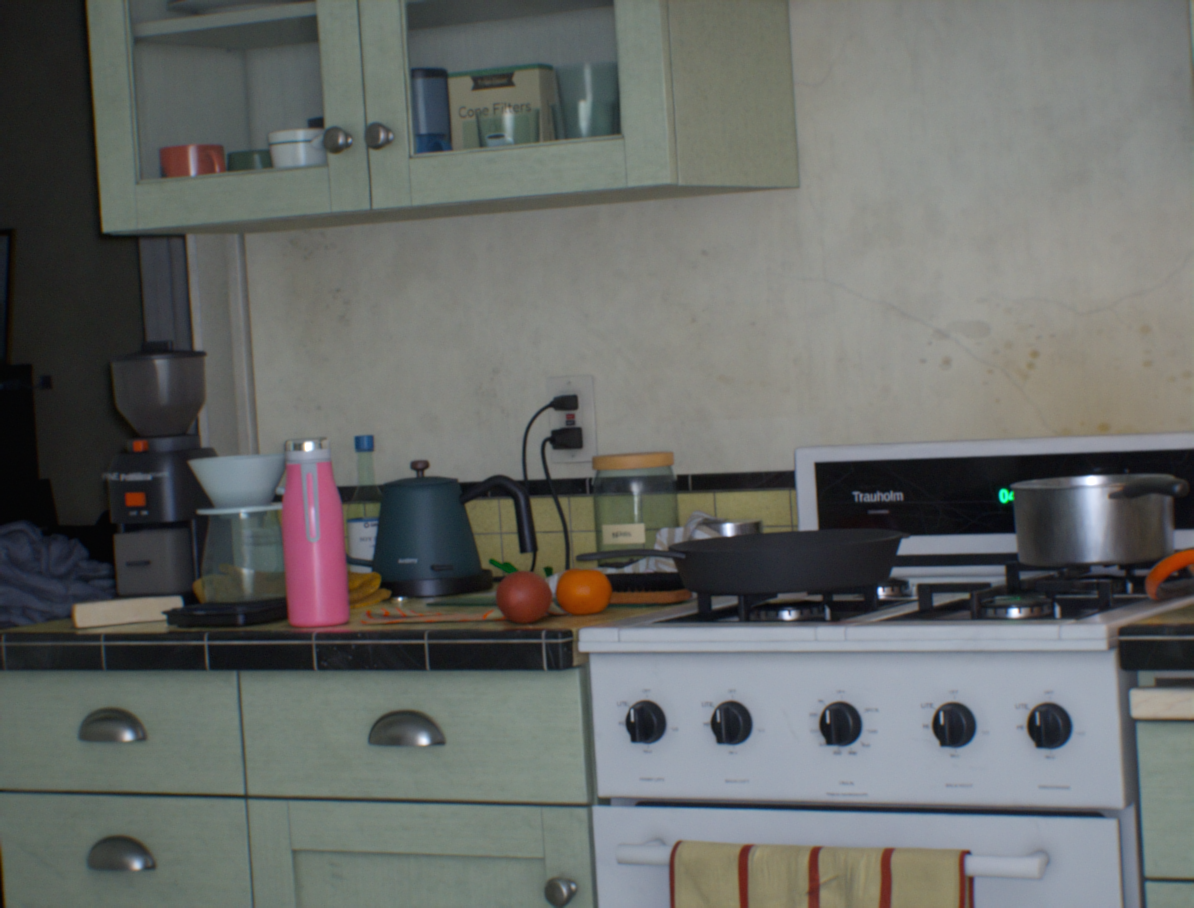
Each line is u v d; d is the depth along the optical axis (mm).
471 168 3815
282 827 3672
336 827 3635
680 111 3705
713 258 4044
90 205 9555
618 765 3439
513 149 3784
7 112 9689
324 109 3919
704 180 3751
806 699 3321
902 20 3893
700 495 4060
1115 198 3772
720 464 4059
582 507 4148
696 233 4054
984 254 3859
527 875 3520
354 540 4161
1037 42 3808
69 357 9633
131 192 4070
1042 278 3824
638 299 4102
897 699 3269
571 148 3745
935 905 3173
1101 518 3489
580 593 3600
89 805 3812
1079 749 3173
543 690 3484
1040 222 3821
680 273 4069
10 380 9576
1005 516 3762
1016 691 3203
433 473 4275
